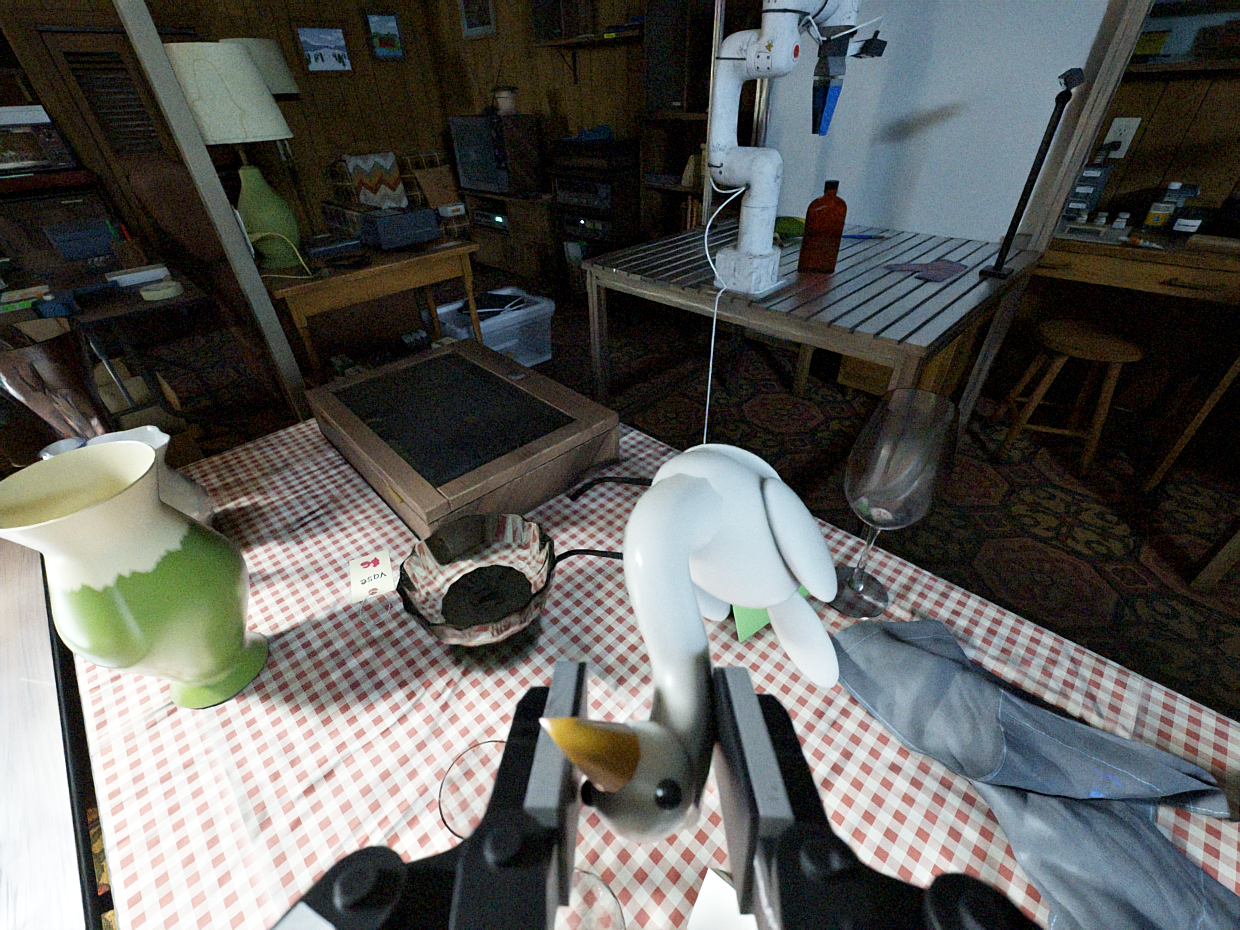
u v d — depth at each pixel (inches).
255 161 140.14
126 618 15.16
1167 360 73.82
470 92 155.77
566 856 3.31
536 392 30.44
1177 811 15.05
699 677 4.52
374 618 21.64
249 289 60.29
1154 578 58.25
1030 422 84.71
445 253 74.83
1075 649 19.33
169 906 14.11
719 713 4.24
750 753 3.57
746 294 47.80
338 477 29.77
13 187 100.17
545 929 2.54
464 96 158.46
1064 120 52.39
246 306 80.72
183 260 138.76
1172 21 62.06
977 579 59.04
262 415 95.86
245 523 26.82
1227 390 72.28
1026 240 57.31
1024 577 59.03
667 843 14.86
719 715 4.23
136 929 13.74
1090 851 13.43
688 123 110.38
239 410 97.73
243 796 16.28
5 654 20.86
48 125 105.18
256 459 31.57
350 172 146.26
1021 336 86.18
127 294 60.38
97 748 17.66
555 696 4.08
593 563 23.69
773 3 37.98
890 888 2.90
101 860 40.05
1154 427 79.00
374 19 145.89
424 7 153.61
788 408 91.07
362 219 74.86
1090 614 54.74
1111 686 18.14
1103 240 60.60
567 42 113.05
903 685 17.61
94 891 14.72
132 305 56.96
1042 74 52.10
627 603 21.80
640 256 61.45
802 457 79.19
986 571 59.93
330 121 148.55
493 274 164.09
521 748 3.80
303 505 27.83
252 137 60.27
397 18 149.19
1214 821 14.82
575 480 28.00
